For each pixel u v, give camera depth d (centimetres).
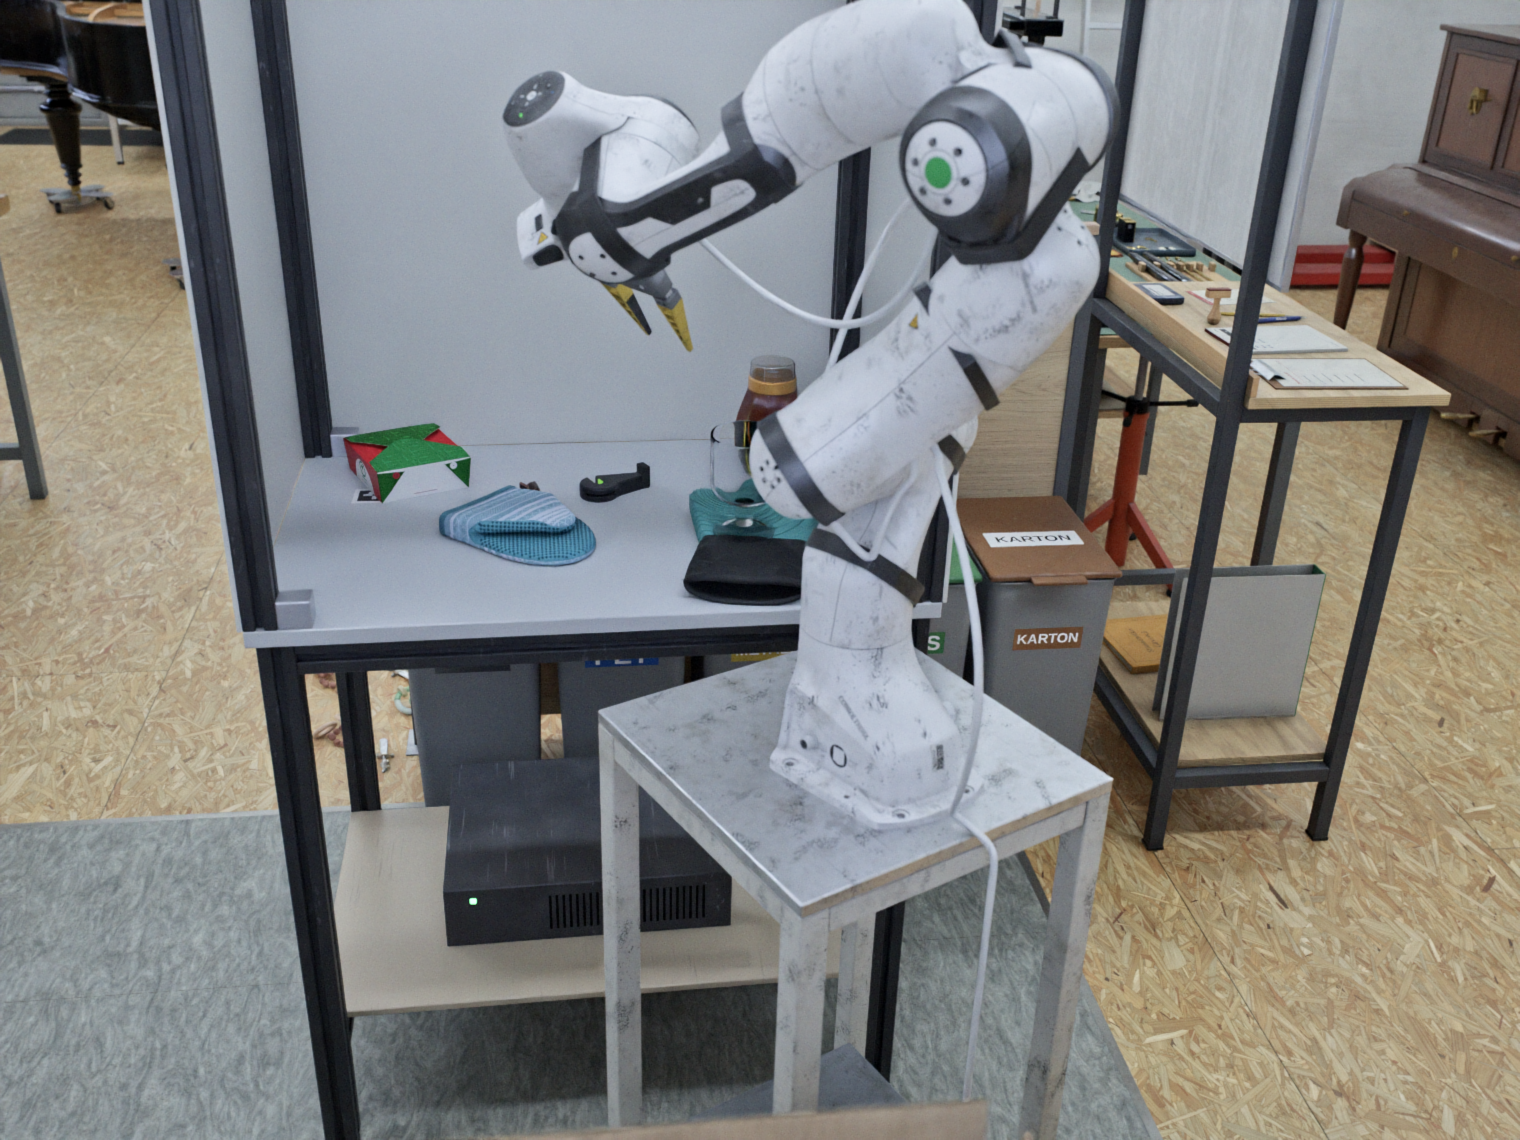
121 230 712.0
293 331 213.6
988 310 115.9
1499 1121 225.6
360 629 174.8
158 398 499.6
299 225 207.2
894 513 138.2
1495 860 285.6
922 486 136.8
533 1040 234.7
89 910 260.2
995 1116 223.3
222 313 156.2
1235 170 245.3
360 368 221.5
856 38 113.2
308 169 207.9
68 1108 219.7
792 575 183.3
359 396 223.4
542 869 220.0
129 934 254.8
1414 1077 233.3
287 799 184.8
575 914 220.0
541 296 220.7
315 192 209.4
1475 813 299.8
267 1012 238.7
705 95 211.4
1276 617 284.7
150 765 301.4
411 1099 223.0
